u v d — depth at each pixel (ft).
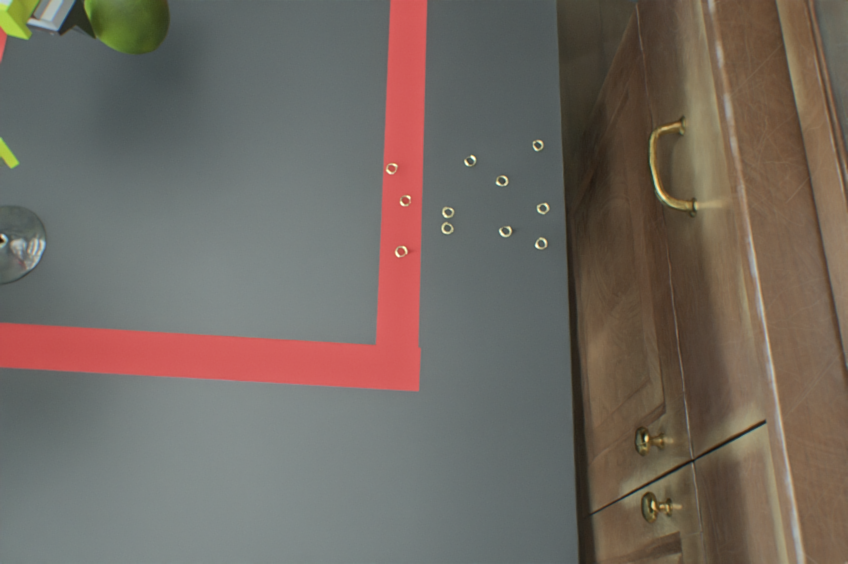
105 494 2.342
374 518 2.351
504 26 2.946
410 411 2.460
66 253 2.584
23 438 2.385
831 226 2.407
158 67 2.828
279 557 2.304
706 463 2.822
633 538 3.636
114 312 2.525
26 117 2.741
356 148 2.753
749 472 2.492
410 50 2.894
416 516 2.357
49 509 2.322
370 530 2.339
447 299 2.585
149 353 2.485
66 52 2.833
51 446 2.381
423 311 2.568
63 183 2.665
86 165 2.690
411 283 2.597
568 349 2.546
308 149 2.744
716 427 2.738
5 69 2.800
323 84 2.832
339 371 2.491
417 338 2.537
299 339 2.521
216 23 2.899
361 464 2.401
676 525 3.107
